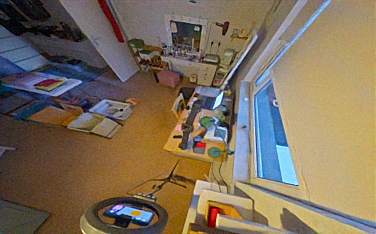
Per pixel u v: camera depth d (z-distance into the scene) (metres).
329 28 0.459
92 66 2.922
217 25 1.721
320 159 0.325
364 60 0.308
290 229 0.318
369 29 0.322
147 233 0.269
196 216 0.442
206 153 0.989
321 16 0.528
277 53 1.032
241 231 0.232
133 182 1.363
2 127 1.669
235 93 1.694
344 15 0.415
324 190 0.292
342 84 0.338
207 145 1.039
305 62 0.522
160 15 1.802
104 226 0.255
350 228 0.217
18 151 1.478
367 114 0.264
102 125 1.477
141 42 2.206
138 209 0.381
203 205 0.466
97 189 1.290
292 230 0.312
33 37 2.383
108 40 1.950
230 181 0.801
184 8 1.657
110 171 1.418
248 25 1.687
